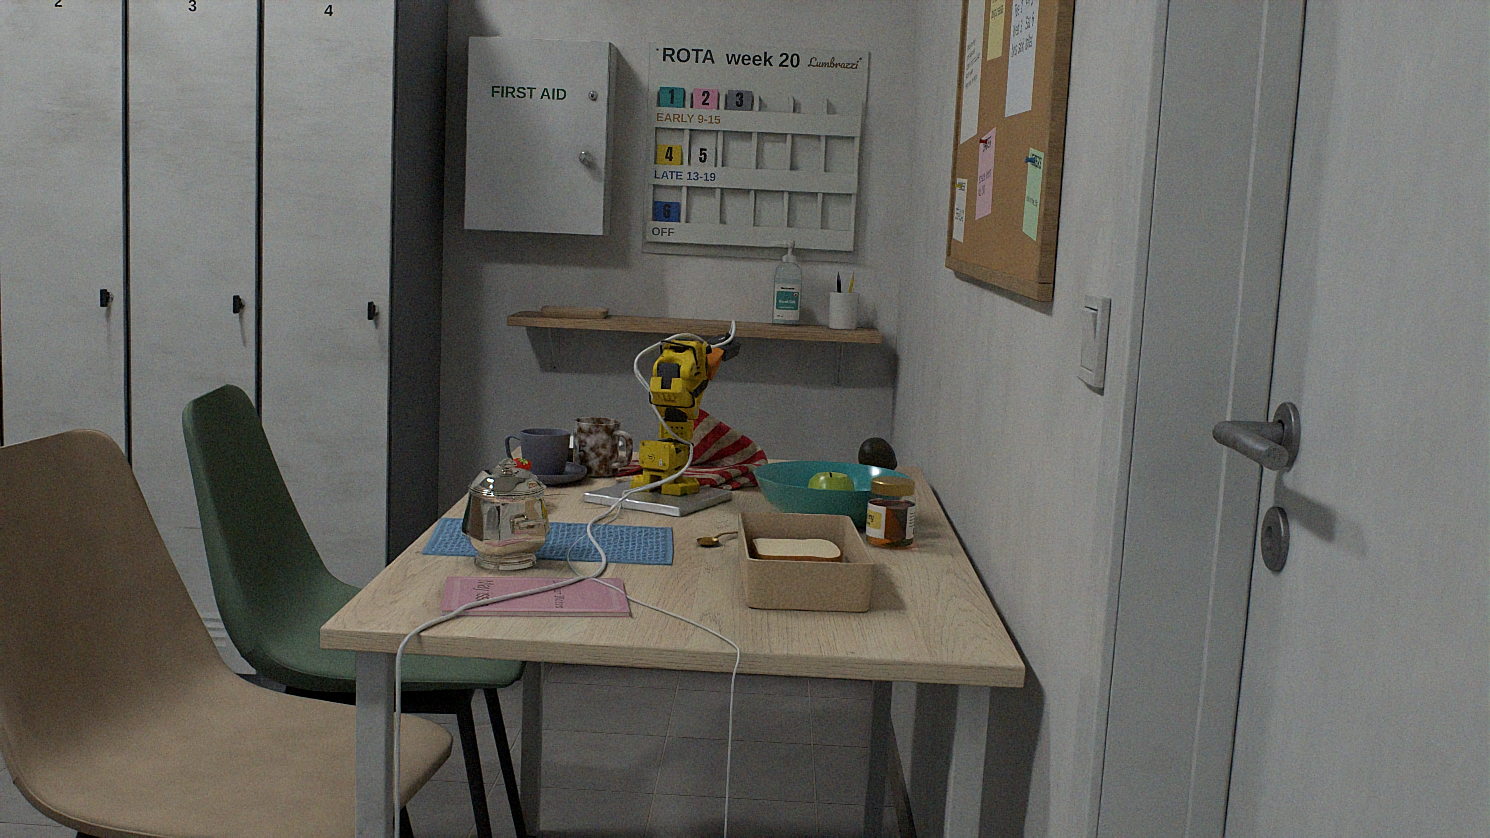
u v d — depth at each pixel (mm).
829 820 2932
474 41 3472
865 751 3319
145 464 3290
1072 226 1540
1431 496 906
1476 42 873
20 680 1760
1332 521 1065
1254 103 1190
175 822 1682
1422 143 943
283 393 3258
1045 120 1657
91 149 3193
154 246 3220
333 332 3236
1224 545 1232
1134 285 1214
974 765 1589
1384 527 974
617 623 1625
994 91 2075
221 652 3348
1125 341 1228
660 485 2320
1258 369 1210
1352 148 1061
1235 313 1215
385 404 3255
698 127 3608
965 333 2363
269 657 2219
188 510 3303
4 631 1750
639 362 3722
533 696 2744
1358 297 1038
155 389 3265
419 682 2250
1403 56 978
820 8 3586
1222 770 1260
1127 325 1223
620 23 3604
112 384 3266
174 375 3259
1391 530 963
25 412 3281
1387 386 981
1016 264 1811
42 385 3271
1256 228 1194
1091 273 1435
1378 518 984
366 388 3252
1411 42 966
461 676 2267
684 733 3378
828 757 3272
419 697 2351
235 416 2490
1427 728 894
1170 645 1256
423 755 1953
